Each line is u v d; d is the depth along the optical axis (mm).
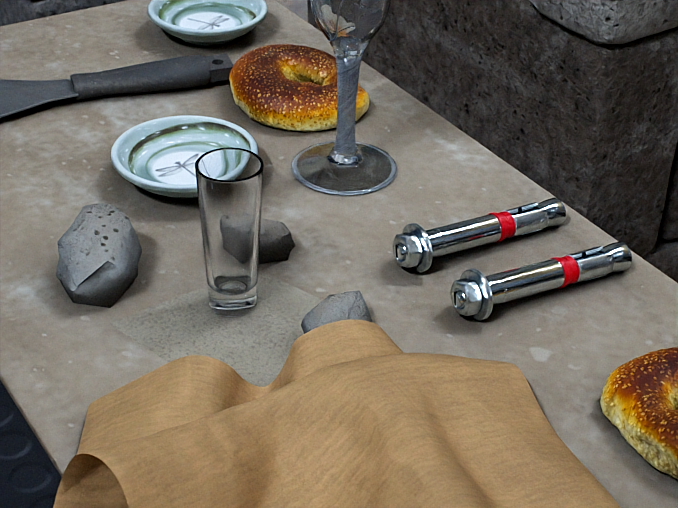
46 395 672
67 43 1025
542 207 808
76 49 1017
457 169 878
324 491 591
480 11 1067
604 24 936
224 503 563
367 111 944
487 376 651
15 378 682
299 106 904
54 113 928
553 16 980
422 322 734
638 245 1089
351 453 596
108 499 562
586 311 747
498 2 1043
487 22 1063
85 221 744
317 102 907
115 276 726
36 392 673
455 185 861
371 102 956
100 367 692
